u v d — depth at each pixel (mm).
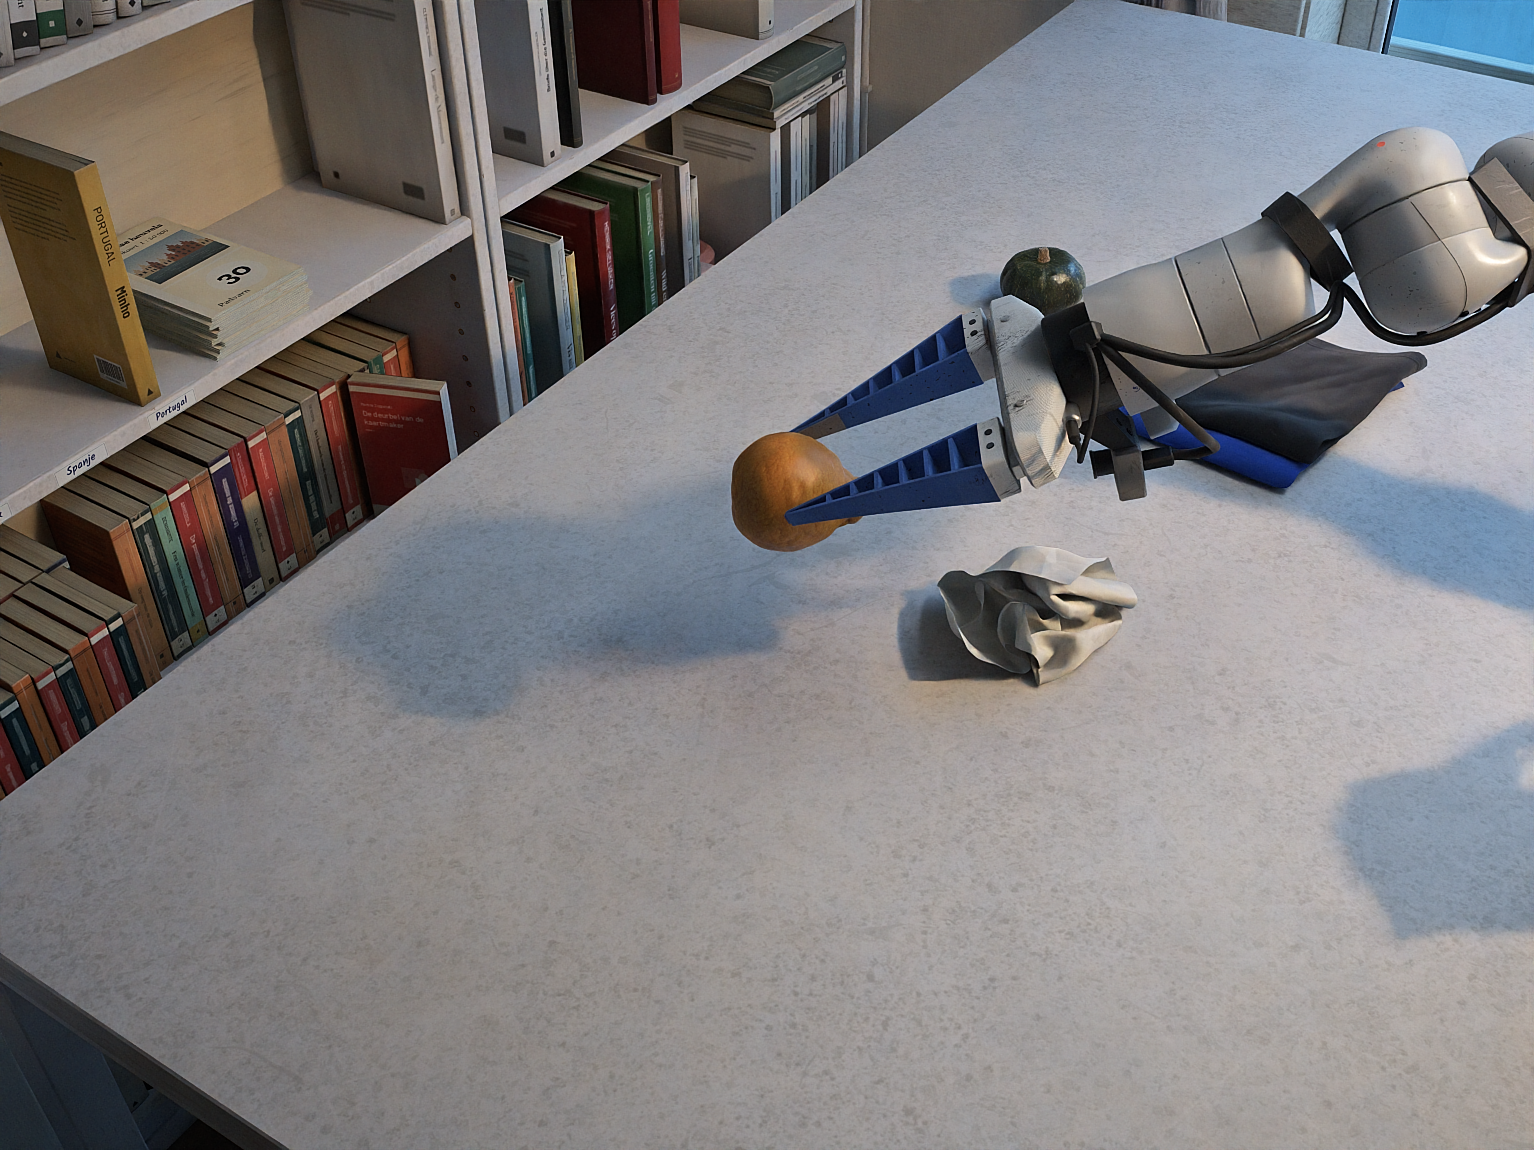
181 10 1182
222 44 1477
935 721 1015
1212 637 1074
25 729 1286
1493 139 1694
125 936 887
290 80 1561
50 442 1250
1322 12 2196
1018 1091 807
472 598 1113
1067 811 955
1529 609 1093
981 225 1541
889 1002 850
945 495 868
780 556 1146
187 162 1489
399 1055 827
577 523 1179
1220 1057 821
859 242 1515
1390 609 1095
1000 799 963
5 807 963
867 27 2506
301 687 1044
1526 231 808
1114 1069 816
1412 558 1138
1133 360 847
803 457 925
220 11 1212
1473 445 1247
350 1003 852
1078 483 1212
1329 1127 788
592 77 1766
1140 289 848
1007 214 1558
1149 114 1744
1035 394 857
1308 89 1798
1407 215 801
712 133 2027
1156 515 1180
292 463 1599
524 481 1220
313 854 933
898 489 875
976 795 965
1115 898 903
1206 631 1079
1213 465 1229
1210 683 1040
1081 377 862
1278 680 1041
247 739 1007
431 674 1053
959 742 1000
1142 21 1965
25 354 1355
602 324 1817
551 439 1264
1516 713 1014
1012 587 1068
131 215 1455
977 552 1148
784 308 1420
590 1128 793
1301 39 1918
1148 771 979
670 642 1076
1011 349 897
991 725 1012
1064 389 866
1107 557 1082
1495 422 1272
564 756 994
